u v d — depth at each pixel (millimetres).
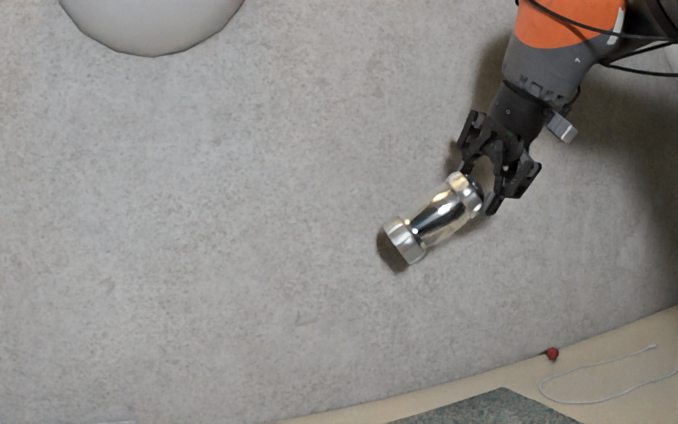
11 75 593
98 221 643
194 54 683
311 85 745
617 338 928
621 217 1000
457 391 788
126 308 657
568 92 568
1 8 581
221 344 705
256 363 723
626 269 1012
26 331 606
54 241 621
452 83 832
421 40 810
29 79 602
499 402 724
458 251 841
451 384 820
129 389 658
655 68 1052
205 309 696
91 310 640
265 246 726
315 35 745
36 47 604
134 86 655
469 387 799
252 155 716
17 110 598
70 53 622
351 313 775
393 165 795
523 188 628
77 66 626
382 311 793
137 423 630
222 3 633
